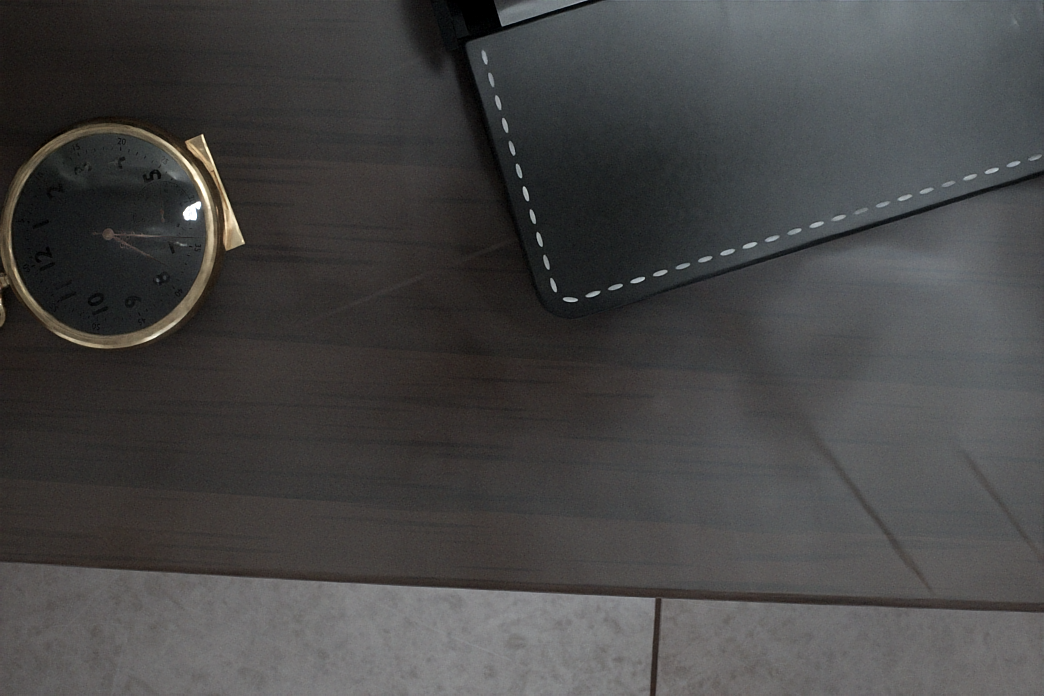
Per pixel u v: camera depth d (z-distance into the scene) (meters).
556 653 0.870
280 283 0.308
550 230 0.295
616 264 0.296
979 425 0.310
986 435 0.310
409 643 0.869
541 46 0.294
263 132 0.307
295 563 0.311
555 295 0.296
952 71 0.294
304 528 0.311
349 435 0.310
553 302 0.296
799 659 0.870
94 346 0.302
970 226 0.308
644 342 0.309
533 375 0.309
